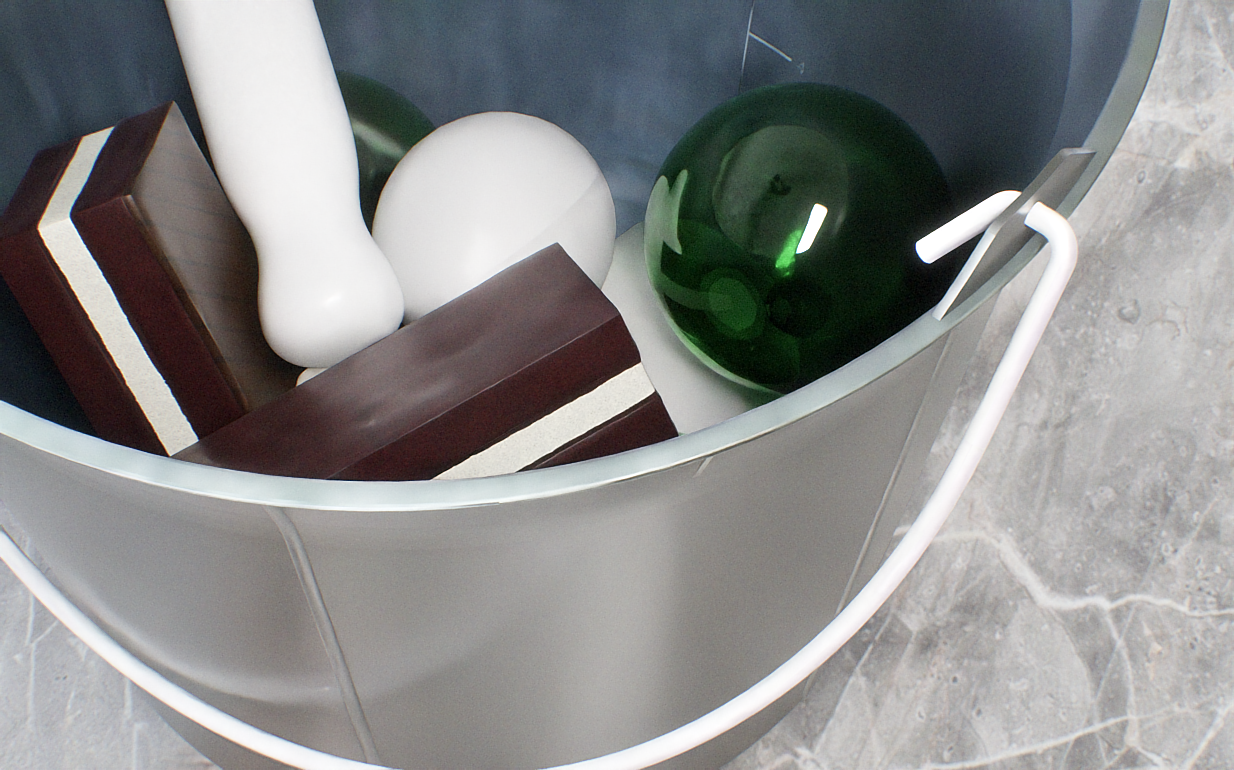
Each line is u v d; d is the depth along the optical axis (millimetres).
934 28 764
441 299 759
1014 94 716
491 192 761
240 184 771
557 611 638
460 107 885
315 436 725
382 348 749
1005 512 834
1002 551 827
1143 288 878
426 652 652
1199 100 918
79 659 811
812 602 716
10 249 733
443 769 724
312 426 730
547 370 714
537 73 875
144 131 752
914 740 793
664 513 606
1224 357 863
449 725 695
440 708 684
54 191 746
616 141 886
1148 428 849
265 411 746
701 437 563
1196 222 891
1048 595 818
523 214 761
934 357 631
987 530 831
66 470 607
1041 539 829
